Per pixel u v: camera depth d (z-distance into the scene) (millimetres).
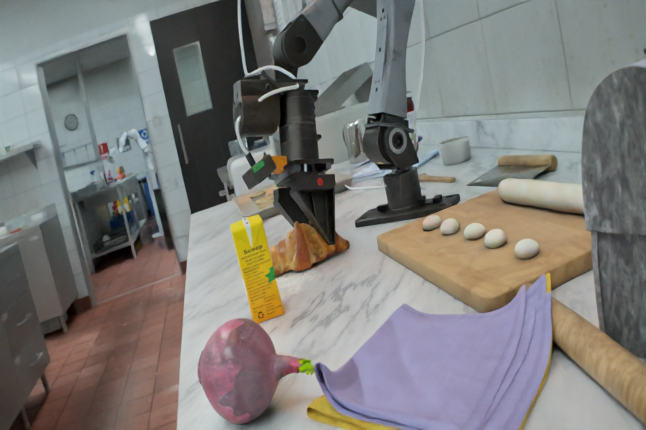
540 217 663
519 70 1185
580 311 454
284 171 841
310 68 3158
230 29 5078
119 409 2807
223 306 779
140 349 3631
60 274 4681
